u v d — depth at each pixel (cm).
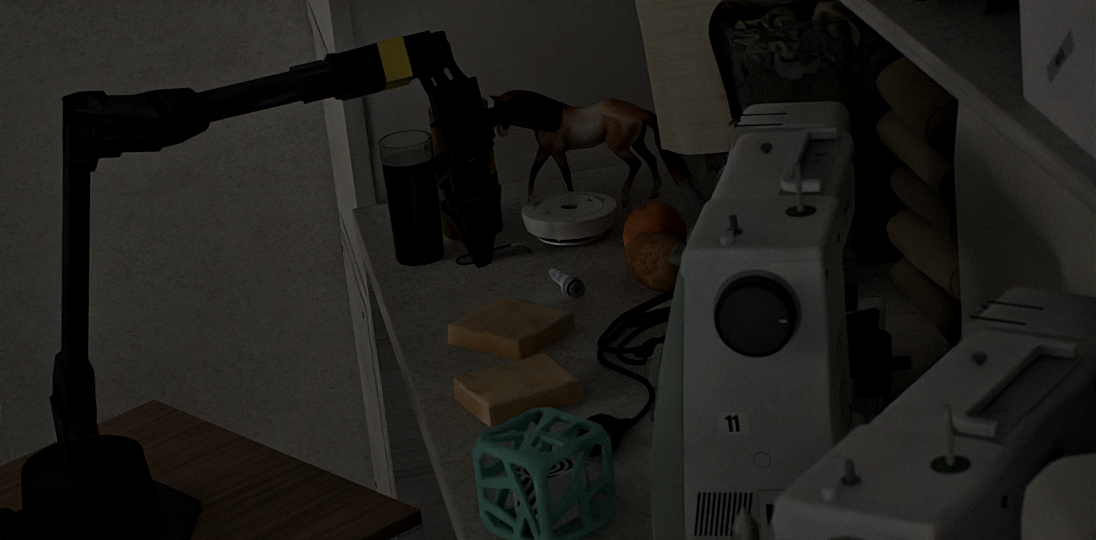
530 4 306.1
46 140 348.7
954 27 208.5
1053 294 186.8
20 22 342.7
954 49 202.9
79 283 245.3
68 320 246.0
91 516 248.1
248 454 270.0
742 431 208.9
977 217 224.7
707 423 209.4
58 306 356.8
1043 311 184.1
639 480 231.3
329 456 371.5
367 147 308.2
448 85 249.3
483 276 283.8
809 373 205.7
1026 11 185.5
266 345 364.1
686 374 208.2
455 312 274.6
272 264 360.2
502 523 225.9
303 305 363.0
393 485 330.4
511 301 269.8
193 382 364.1
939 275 248.4
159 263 357.3
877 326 223.0
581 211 288.4
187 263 358.0
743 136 229.9
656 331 263.4
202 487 263.7
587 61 309.7
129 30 345.6
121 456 253.1
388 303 279.4
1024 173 212.3
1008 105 188.4
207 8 346.4
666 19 274.9
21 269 354.1
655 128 295.5
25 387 360.0
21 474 251.8
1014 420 168.4
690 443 210.5
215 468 267.7
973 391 173.5
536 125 252.5
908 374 246.3
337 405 369.0
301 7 348.6
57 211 352.3
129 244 355.6
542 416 225.1
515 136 311.3
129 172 352.2
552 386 247.9
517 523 221.0
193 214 355.8
